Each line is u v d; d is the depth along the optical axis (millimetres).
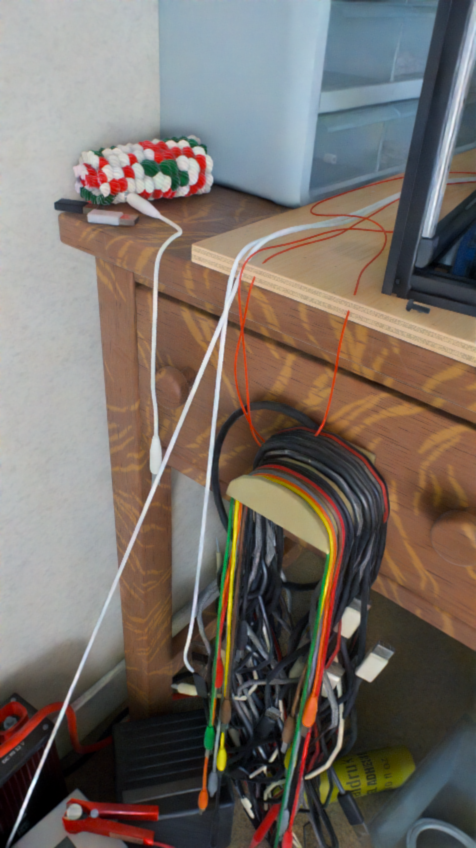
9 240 512
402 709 975
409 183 327
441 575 415
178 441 540
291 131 491
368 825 838
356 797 852
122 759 771
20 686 764
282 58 471
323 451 395
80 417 657
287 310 381
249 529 449
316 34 449
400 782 856
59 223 489
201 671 603
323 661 446
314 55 457
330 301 362
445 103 302
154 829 730
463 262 386
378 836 828
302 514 368
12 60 456
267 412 456
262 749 601
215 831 702
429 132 315
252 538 470
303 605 1127
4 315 536
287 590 515
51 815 684
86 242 477
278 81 483
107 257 469
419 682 1015
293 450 408
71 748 894
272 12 463
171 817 724
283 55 470
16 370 569
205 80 526
